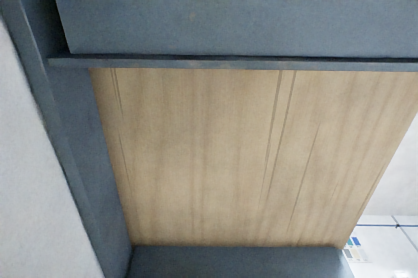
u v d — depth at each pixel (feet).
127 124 1.709
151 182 2.002
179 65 1.053
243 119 1.692
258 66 1.057
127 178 1.978
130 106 1.635
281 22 0.994
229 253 2.413
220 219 2.253
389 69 1.067
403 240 9.546
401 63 1.054
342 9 0.970
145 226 2.302
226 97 1.604
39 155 1.220
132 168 1.922
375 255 9.035
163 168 1.923
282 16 0.982
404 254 9.094
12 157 1.046
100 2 0.952
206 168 1.925
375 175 1.974
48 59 1.036
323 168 1.932
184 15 0.979
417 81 1.551
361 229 9.894
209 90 1.577
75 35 1.017
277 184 2.021
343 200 2.128
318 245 2.477
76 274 1.599
